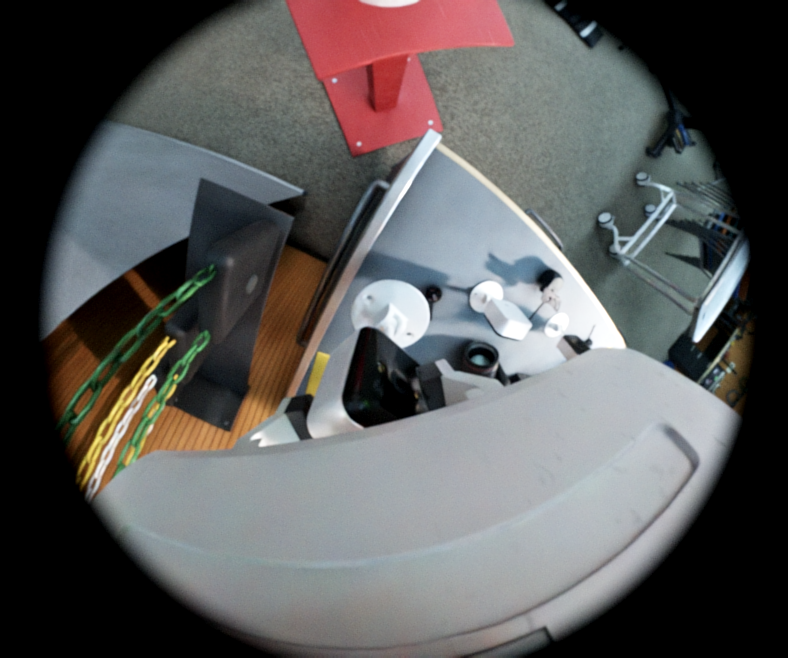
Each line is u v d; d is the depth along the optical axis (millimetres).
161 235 269
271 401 489
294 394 459
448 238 323
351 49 201
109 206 207
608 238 1208
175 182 407
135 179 303
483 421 52
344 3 141
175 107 570
